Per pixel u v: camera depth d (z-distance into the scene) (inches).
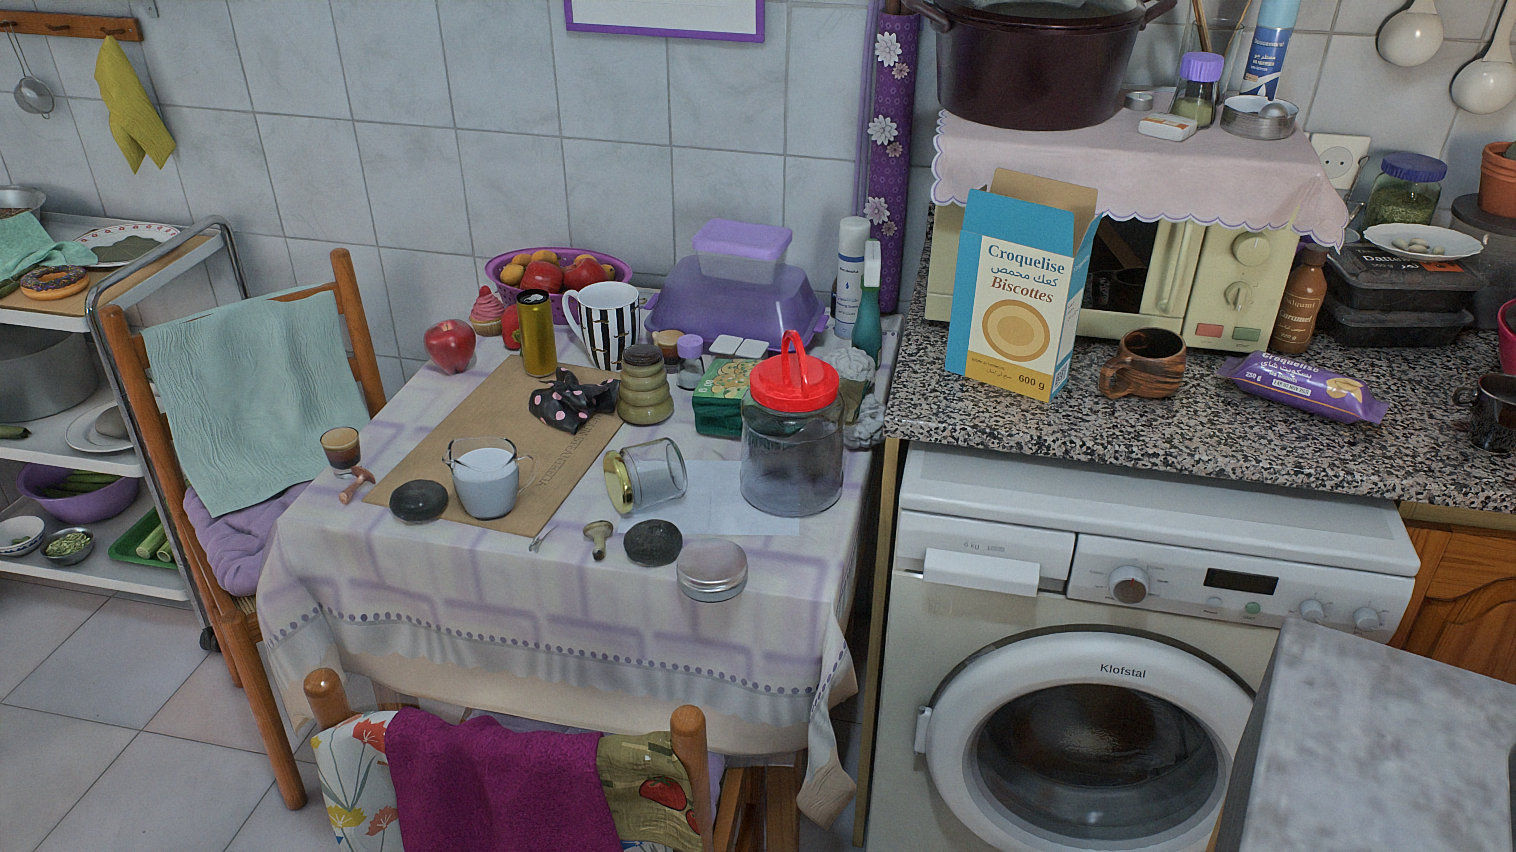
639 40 71.66
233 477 76.64
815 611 52.54
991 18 54.70
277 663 59.45
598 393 64.06
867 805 74.61
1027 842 61.96
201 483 75.83
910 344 61.29
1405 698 36.76
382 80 77.03
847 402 62.10
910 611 56.88
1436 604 55.62
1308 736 35.35
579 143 76.45
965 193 56.55
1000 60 55.62
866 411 61.98
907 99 67.94
